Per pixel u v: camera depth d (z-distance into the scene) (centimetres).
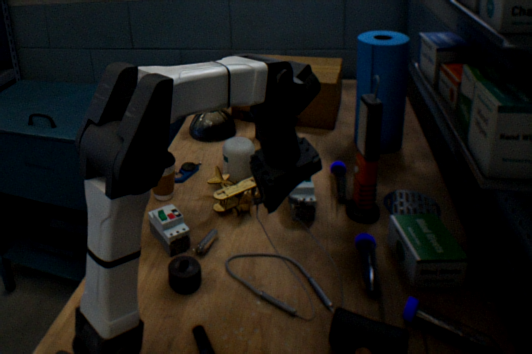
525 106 39.9
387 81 91.1
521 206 47.7
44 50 199.4
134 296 48.6
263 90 54.5
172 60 171.1
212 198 92.7
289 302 62.4
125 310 47.8
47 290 180.5
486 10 45.0
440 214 72.8
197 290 68.5
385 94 92.0
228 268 71.4
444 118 56.4
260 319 60.6
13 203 214.7
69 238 183.2
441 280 58.0
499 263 53.6
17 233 191.1
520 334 46.1
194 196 94.6
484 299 54.6
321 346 54.1
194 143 117.6
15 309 171.6
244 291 66.4
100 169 45.6
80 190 142.3
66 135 140.4
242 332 59.0
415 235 62.8
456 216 71.3
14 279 189.4
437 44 66.6
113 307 47.0
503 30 41.0
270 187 61.0
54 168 145.1
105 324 46.5
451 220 70.7
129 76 48.9
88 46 187.7
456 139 51.0
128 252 47.2
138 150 42.9
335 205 82.0
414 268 58.8
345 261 67.8
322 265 68.1
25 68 207.6
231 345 57.3
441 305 55.5
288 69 57.0
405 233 63.7
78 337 51.6
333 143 104.1
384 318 55.9
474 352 48.0
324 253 70.6
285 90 56.2
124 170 42.4
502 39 38.1
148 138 43.4
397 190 81.7
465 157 47.6
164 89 43.6
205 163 106.9
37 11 195.4
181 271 68.6
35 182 151.4
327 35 140.7
